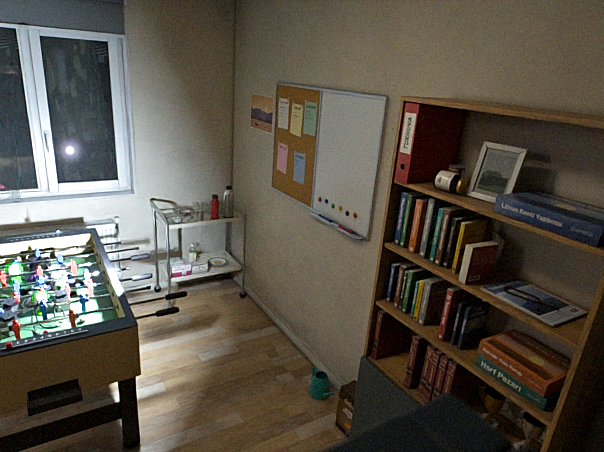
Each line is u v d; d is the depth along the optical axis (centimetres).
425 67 201.5
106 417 231.1
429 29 196.9
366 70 236.0
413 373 195.1
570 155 150.4
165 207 389.7
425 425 30.0
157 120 361.1
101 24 316.5
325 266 294.9
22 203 330.1
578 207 139.3
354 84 245.9
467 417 30.9
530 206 137.7
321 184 284.3
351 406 252.5
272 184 343.0
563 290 158.2
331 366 304.2
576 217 128.2
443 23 190.1
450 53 189.0
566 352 160.0
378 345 213.3
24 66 312.4
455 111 179.8
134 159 359.0
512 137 167.6
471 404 191.4
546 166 157.9
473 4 176.7
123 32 325.5
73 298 250.1
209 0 350.9
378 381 208.7
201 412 270.9
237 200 410.5
